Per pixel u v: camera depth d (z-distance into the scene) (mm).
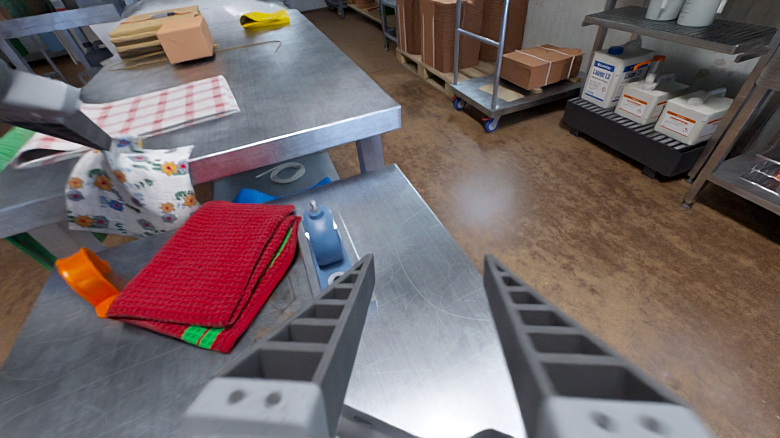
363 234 426
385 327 325
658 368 1020
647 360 1041
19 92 292
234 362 103
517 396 111
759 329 1077
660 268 1285
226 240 412
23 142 603
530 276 1317
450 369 289
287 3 5793
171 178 448
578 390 100
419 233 417
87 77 4240
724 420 906
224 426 86
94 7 1678
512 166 1882
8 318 1424
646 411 80
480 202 1679
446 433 254
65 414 294
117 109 620
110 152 429
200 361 318
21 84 294
